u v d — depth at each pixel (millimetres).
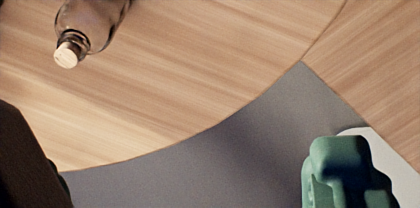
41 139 725
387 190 223
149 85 670
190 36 636
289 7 607
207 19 625
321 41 944
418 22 908
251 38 627
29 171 94
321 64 962
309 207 227
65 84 685
